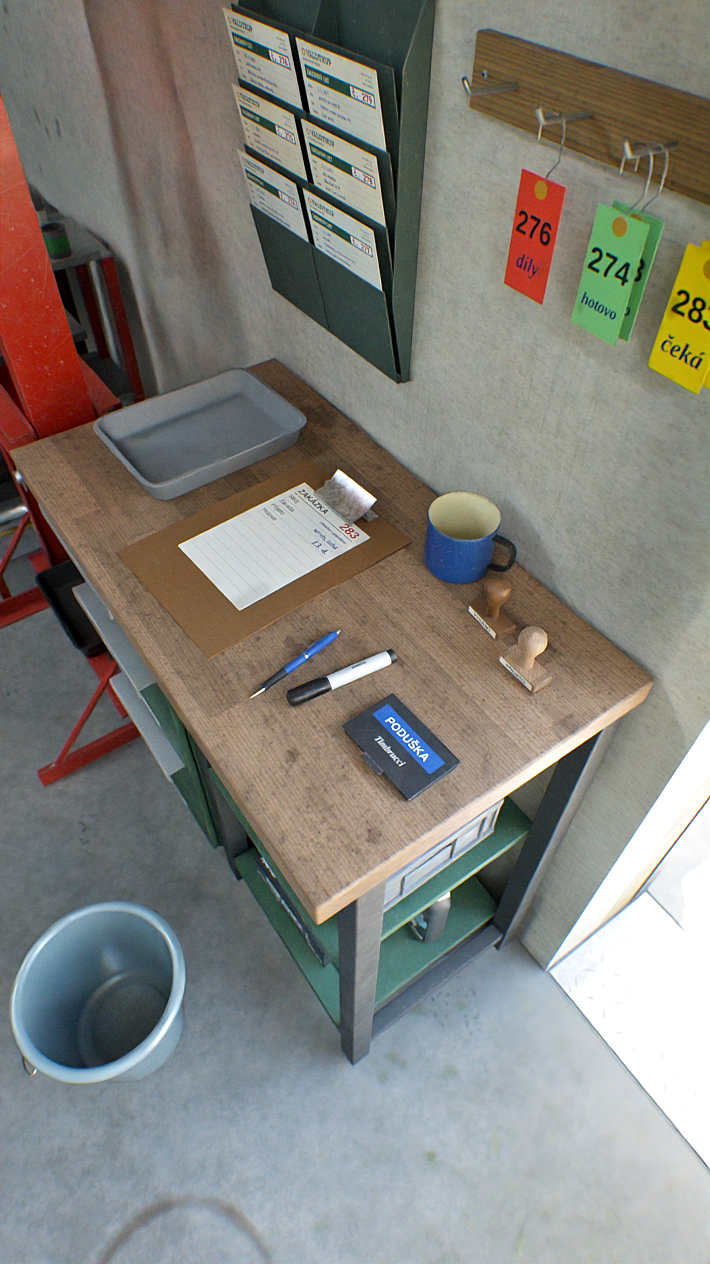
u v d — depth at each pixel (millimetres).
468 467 1018
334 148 863
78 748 1893
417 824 763
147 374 2015
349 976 1029
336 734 830
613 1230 1292
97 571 988
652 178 614
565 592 964
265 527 1037
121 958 1509
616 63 613
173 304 1642
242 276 1317
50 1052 1284
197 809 1512
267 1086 1425
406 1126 1386
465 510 990
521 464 926
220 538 1023
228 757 811
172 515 1058
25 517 2000
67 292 2044
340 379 1195
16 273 1073
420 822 764
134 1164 1347
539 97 666
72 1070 1202
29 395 1196
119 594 962
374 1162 1351
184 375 1781
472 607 931
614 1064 1452
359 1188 1327
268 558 999
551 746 822
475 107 728
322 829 759
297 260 1071
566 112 651
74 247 1755
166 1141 1369
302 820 765
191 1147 1364
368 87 776
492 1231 1290
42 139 1881
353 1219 1299
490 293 843
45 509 1092
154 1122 1388
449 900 1337
